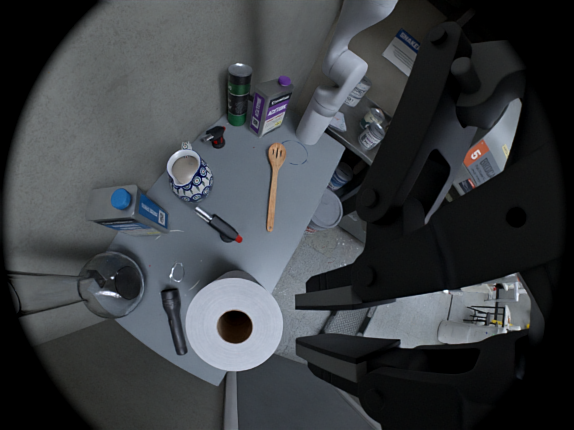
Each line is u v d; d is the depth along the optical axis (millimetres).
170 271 356
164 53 190
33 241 111
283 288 1287
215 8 189
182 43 204
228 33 271
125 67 148
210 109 440
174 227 387
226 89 438
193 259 382
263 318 188
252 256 426
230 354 164
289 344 1170
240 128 521
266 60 494
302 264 1384
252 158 502
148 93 223
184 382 392
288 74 747
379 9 141
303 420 451
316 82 1075
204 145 469
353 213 1248
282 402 541
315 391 745
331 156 598
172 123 339
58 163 126
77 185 177
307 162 557
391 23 508
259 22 310
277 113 474
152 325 304
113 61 124
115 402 166
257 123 477
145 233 335
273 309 195
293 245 465
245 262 417
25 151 68
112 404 156
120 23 90
